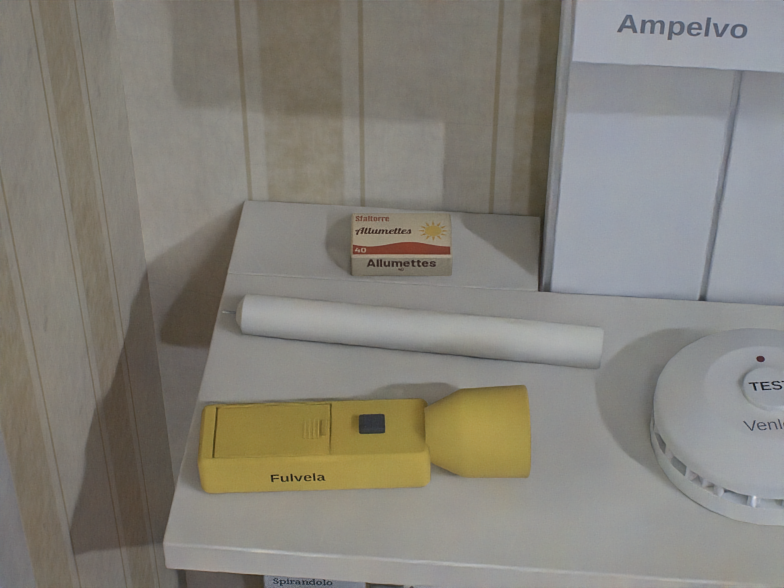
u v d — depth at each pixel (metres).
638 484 0.784
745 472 0.752
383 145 0.906
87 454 0.863
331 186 0.928
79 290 0.827
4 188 0.694
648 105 0.801
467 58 0.864
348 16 0.854
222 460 0.764
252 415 0.784
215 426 0.782
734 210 0.838
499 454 0.760
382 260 0.882
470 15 0.847
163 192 0.941
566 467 0.792
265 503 0.775
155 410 1.030
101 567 0.910
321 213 0.929
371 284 0.886
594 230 0.855
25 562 0.714
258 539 0.760
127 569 0.977
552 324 0.835
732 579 0.743
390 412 0.783
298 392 0.828
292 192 0.933
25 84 0.715
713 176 0.826
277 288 0.884
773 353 0.798
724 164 0.825
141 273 0.967
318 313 0.841
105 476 0.907
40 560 0.784
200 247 0.966
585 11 0.631
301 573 0.763
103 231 0.869
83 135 0.817
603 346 0.852
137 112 0.906
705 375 0.789
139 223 0.954
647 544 0.758
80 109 0.808
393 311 0.841
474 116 0.888
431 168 0.914
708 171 0.824
